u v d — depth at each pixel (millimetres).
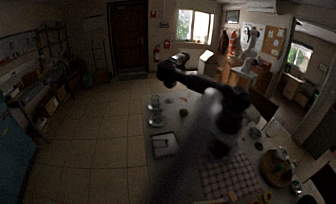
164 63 377
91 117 1646
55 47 1710
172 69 374
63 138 1190
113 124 1578
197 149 75
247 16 1914
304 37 1741
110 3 1950
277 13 1135
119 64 3148
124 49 2935
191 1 2376
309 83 1906
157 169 445
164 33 2800
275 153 400
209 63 2444
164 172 63
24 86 820
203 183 389
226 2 2263
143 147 1306
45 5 940
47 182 601
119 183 893
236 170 425
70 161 946
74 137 1256
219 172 428
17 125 543
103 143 1277
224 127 409
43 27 1040
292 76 2351
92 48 2323
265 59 1805
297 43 2103
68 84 1794
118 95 2251
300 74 2258
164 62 377
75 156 1024
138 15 2485
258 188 325
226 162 460
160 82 2822
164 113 767
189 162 66
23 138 616
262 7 1325
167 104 854
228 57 2479
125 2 2050
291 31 1055
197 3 2432
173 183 54
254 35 1227
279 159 364
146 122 688
